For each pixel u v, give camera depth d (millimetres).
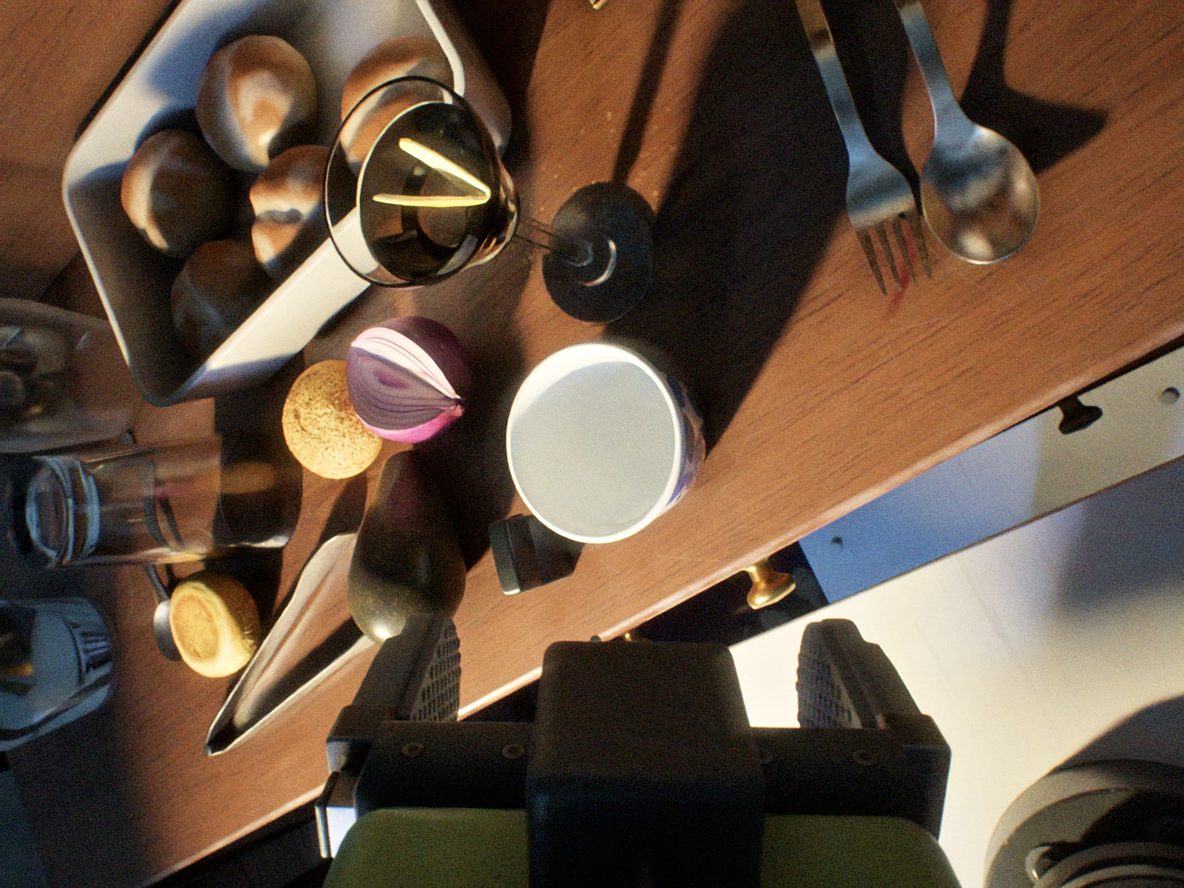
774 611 1320
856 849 123
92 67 531
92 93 548
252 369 536
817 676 197
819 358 398
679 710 120
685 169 428
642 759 110
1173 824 437
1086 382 349
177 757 627
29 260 654
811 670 204
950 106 355
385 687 174
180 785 626
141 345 544
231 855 1005
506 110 463
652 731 116
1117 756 488
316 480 554
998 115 361
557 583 469
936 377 374
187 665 619
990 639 519
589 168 455
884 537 1227
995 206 356
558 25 462
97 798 675
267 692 580
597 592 457
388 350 460
